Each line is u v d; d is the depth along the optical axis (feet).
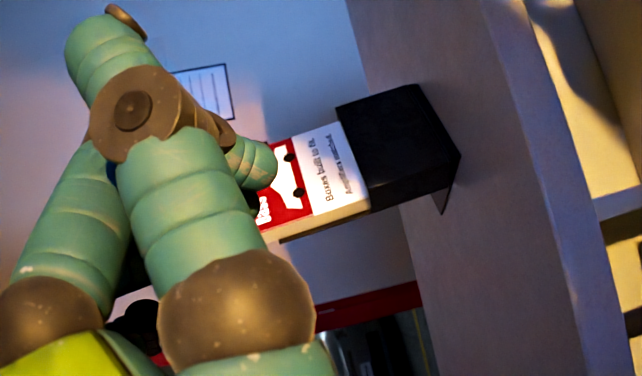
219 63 10.990
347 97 11.462
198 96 10.755
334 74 11.484
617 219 1.692
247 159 0.391
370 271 10.966
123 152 0.219
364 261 10.973
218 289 0.187
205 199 0.210
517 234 1.107
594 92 1.828
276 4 11.465
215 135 0.270
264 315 0.185
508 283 1.185
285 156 1.516
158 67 0.233
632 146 1.764
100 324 0.201
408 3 1.494
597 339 0.908
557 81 1.808
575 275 0.937
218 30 11.097
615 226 1.683
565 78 1.819
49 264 0.198
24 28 10.182
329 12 11.696
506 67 1.042
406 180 1.330
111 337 0.187
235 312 0.183
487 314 1.333
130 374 0.173
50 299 0.185
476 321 1.416
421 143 1.381
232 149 0.383
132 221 0.214
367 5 1.906
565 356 0.968
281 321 0.189
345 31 11.702
